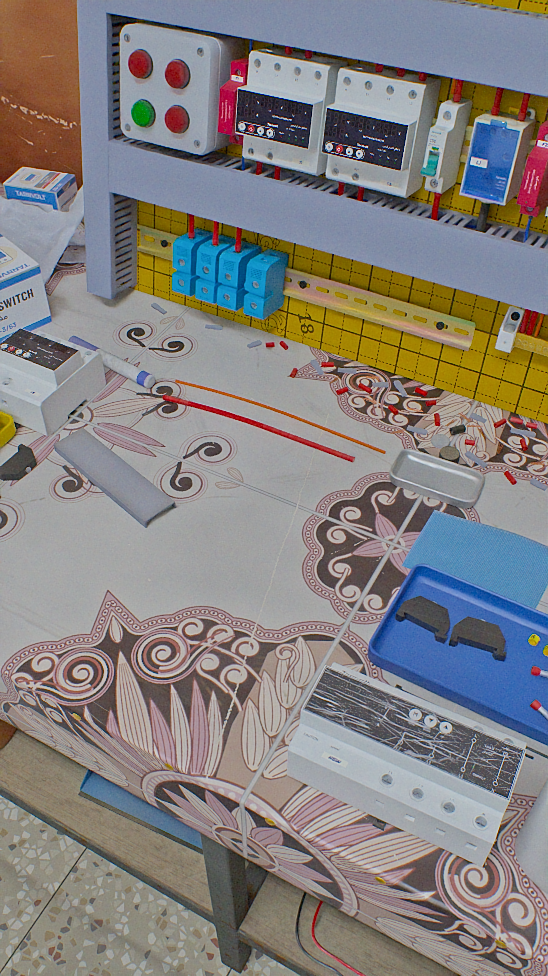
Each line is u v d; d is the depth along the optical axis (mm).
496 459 936
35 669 757
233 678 750
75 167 1299
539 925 607
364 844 649
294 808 669
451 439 959
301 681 747
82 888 1353
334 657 764
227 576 828
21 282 1053
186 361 1059
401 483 900
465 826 608
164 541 858
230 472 925
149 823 1206
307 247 1008
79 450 935
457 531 864
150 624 790
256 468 929
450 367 996
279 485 911
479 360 974
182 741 709
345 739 645
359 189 907
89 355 988
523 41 738
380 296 985
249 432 969
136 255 1132
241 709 729
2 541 860
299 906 1105
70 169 1306
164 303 1145
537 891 623
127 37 903
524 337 914
